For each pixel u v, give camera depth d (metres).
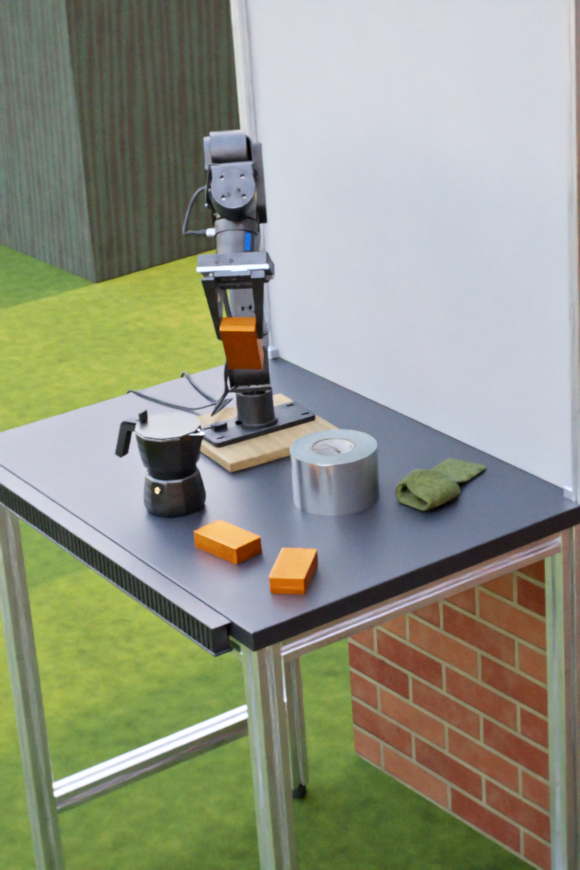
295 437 3.163
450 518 2.888
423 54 2.956
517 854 3.647
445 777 3.767
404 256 3.140
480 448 3.106
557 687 3.033
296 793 3.869
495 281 2.958
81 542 2.926
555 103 2.735
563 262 2.813
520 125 2.811
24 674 3.419
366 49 3.075
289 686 3.775
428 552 2.791
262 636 2.621
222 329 2.773
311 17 3.178
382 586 2.719
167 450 2.909
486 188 2.916
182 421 2.954
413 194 3.074
